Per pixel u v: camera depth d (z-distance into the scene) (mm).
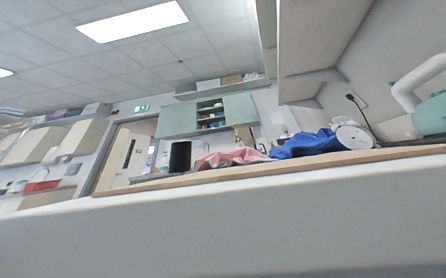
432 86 394
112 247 74
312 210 68
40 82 2418
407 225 59
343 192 70
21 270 76
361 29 543
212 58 2424
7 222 93
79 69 2259
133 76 2590
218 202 77
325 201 69
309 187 74
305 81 911
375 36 500
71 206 95
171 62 2384
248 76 2675
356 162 102
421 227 58
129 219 81
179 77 2801
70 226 84
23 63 2014
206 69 2679
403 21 404
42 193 1894
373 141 276
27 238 85
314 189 73
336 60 737
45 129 2844
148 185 121
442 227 57
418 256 54
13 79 2273
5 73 2103
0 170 2749
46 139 2750
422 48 385
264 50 1057
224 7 1657
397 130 525
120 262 70
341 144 315
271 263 60
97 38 1779
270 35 934
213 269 62
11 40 1689
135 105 3187
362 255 57
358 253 57
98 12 1531
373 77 569
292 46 598
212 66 2620
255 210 72
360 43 570
